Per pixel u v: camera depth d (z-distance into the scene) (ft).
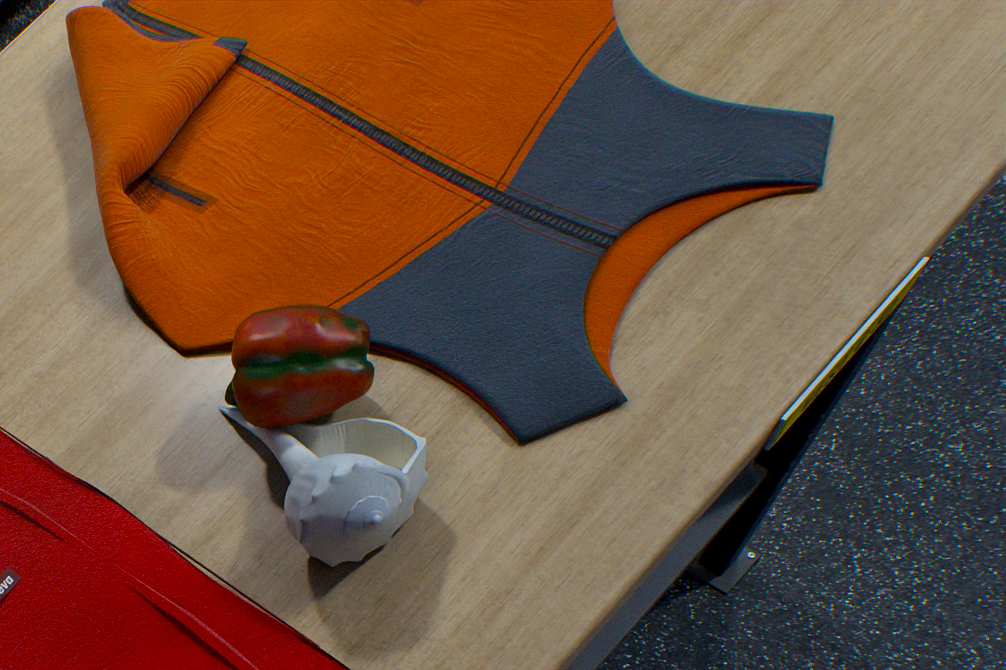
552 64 2.250
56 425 2.274
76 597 1.590
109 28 2.611
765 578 4.057
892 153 1.915
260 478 2.042
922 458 4.069
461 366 1.980
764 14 2.154
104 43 2.586
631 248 1.992
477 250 2.092
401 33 2.446
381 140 2.313
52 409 2.299
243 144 2.450
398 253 2.154
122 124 2.404
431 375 2.021
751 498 3.568
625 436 1.834
